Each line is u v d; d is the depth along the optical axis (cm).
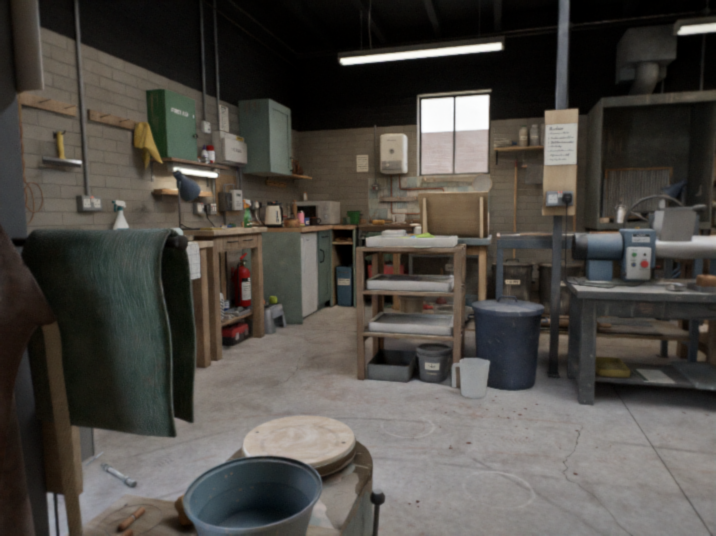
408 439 227.1
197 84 402.1
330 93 591.3
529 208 543.9
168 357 71.5
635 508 172.5
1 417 66.8
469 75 547.1
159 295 70.5
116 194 318.6
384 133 578.6
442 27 549.8
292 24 549.6
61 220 278.6
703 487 185.1
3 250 69.7
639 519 166.3
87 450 89.6
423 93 562.3
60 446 75.1
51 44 270.5
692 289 252.2
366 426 241.5
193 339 76.4
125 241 72.4
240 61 468.3
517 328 281.6
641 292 248.4
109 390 75.1
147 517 93.4
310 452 128.4
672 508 172.2
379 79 574.1
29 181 259.2
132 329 72.2
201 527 73.4
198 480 84.4
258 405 269.6
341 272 547.4
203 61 405.5
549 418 248.5
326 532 88.4
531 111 533.7
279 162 483.3
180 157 357.6
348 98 586.0
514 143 528.8
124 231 73.7
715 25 403.0
